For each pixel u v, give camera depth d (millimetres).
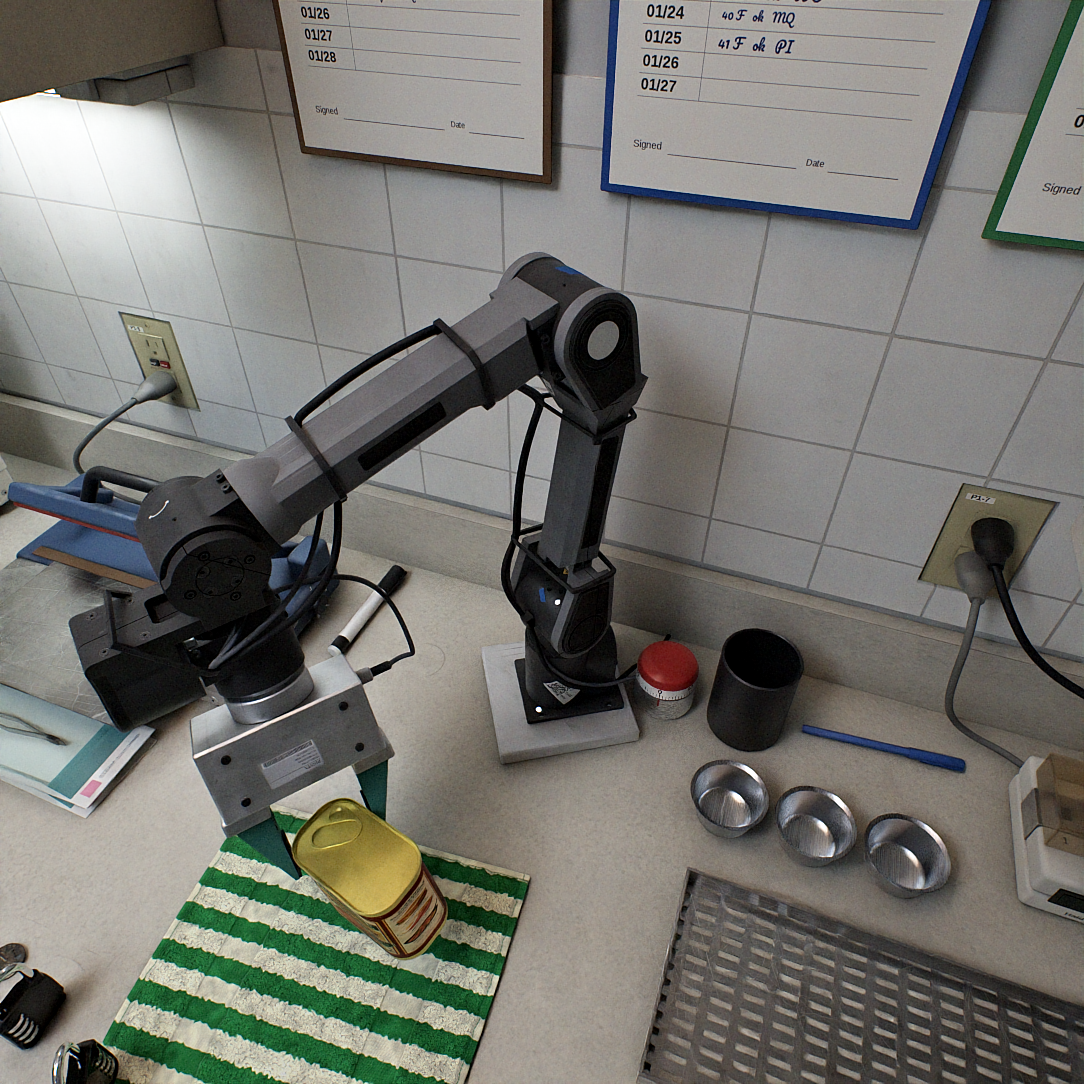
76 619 451
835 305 586
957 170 504
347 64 591
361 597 908
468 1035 566
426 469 855
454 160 608
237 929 621
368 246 700
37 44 491
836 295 581
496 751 752
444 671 826
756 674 781
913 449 636
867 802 714
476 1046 562
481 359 468
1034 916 637
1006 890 653
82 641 439
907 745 760
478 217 644
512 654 822
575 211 612
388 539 932
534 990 593
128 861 667
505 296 494
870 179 515
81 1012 579
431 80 576
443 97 580
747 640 749
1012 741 765
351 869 531
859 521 699
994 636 731
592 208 605
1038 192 486
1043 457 602
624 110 542
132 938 619
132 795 714
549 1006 585
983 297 546
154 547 422
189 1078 545
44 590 840
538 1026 575
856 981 598
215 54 636
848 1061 558
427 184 642
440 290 702
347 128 623
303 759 510
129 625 448
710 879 641
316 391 840
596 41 536
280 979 593
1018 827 672
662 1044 565
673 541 793
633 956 612
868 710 791
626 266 625
